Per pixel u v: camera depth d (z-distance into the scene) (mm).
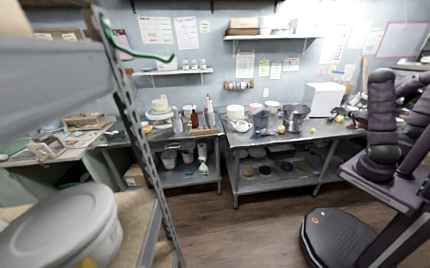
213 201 1809
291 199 1804
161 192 408
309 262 1198
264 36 1422
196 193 1917
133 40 1484
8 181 1277
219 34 1563
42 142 1181
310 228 1274
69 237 201
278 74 1846
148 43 1512
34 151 1173
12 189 1319
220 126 1546
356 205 1714
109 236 250
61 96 146
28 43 121
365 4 1624
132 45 1502
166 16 1432
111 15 1373
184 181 1713
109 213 239
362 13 1661
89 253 219
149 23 1437
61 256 184
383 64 1986
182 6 1414
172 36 1514
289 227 1523
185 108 1736
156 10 1401
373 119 706
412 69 1687
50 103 135
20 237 205
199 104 1887
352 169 854
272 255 1321
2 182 1273
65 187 1611
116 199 377
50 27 1353
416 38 1878
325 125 1501
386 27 1768
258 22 1458
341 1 1579
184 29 1499
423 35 1873
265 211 1680
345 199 1784
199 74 1720
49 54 138
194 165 1947
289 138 1304
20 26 153
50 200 254
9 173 1241
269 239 1432
